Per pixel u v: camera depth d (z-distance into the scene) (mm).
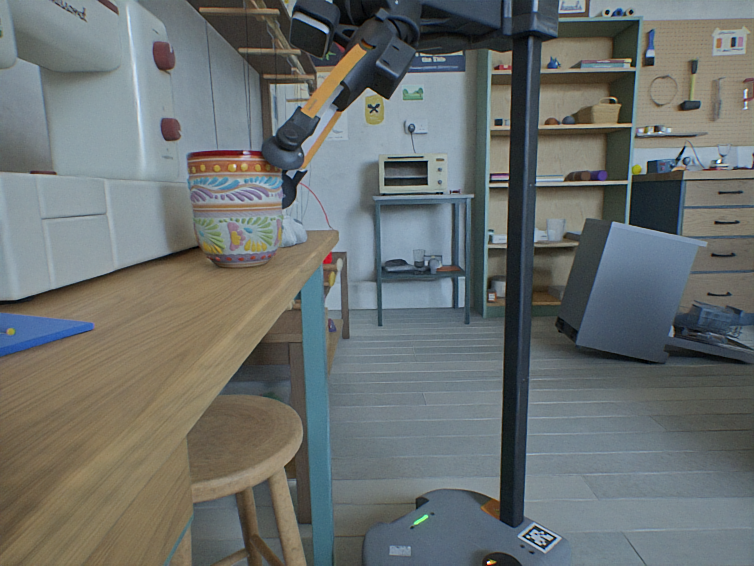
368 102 3218
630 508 1247
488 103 2890
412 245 3393
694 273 2766
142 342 229
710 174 2625
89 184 377
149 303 313
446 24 763
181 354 211
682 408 1803
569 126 2918
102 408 158
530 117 817
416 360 2378
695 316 2365
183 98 1571
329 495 955
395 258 3410
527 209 845
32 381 183
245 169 423
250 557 930
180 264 492
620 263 2158
